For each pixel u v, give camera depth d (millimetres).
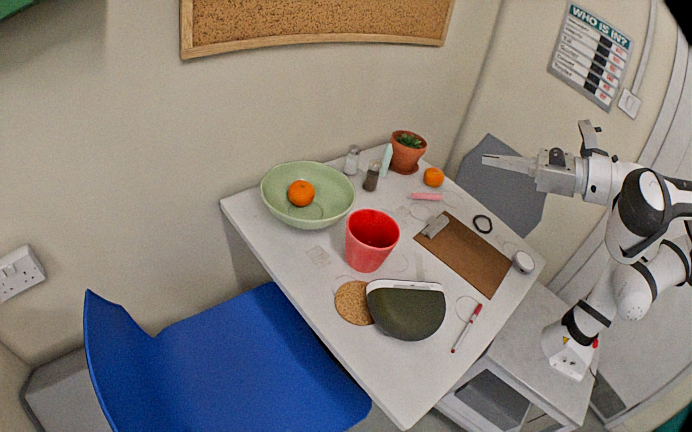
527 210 1087
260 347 811
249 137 703
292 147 809
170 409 601
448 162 1492
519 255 733
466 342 570
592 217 958
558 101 920
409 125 1075
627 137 718
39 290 532
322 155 901
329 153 914
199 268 876
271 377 760
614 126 753
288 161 833
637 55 533
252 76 600
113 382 426
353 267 660
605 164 367
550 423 1055
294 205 766
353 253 626
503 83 1087
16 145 346
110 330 513
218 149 670
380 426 1078
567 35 750
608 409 971
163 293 839
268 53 584
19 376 503
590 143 356
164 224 699
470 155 1232
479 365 742
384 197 846
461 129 1356
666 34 343
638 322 822
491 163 525
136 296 773
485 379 925
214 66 533
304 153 851
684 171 515
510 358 700
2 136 314
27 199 415
